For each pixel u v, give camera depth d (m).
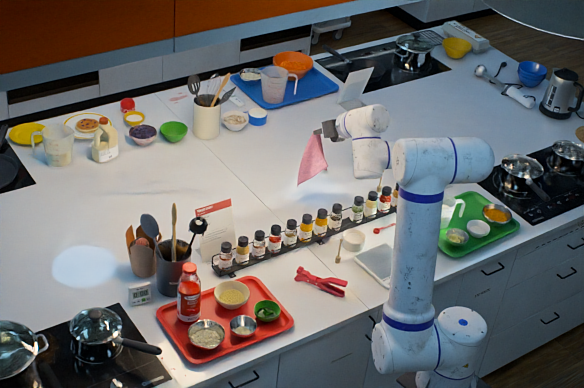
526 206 3.584
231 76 4.209
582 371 4.167
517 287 3.644
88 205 3.335
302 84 4.242
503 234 3.386
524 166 3.751
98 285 2.983
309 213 3.420
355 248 3.237
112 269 3.055
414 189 2.429
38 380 2.592
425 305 2.575
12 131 3.670
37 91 5.323
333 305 3.009
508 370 4.132
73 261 3.069
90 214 3.291
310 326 2.917
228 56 6.057
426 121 4.074
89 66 1.883
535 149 3.962
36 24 1.755
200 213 3.059
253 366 2.842
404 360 2.611
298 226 3.246
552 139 4.049
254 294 3.011
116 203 3.360
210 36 2.028
